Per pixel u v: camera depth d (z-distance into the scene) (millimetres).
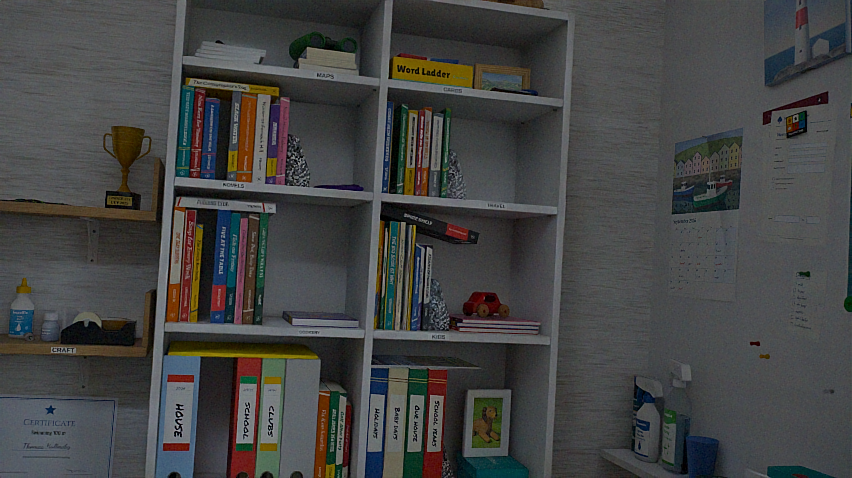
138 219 1815
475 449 2047
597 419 2302
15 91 1940
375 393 1853
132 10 2008
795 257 1783
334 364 2093
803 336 1742
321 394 1837
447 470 1985
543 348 1969
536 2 1995
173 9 2032
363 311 1854
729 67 2058
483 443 2059
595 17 2319
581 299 2295
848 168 1650
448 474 1986
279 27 2071
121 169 1897
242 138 1800
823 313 1690
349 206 2087
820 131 1732
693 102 2204
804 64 1767
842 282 1646
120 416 1987
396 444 1863
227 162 1850
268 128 1809
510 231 2218
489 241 2202
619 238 2327
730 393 1971
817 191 1729
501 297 2208
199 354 1757
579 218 2297
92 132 1981
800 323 1754
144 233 2007
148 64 2016
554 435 2269
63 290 1960
